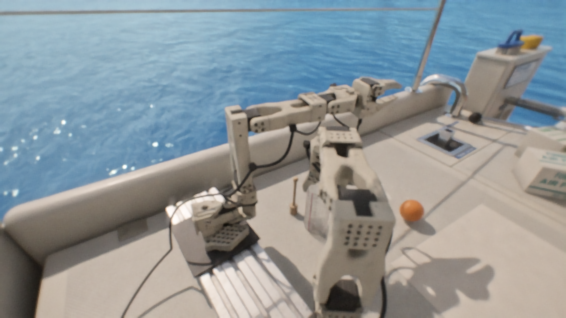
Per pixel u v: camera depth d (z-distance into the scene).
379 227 0.207
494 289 0.447
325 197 0.248
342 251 0.224
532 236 0.542
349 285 0.278
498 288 0.449
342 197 0.232
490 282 0.458
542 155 0.650
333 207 0.219
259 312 0.379
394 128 0.959
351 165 0.280
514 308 0.421
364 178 0.263
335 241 0.218
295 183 0.543
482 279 0.463
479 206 0.616
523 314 0.413
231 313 0.385
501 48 0.998
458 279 0.463
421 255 0.504
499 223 0.572
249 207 0.478
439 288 0.449
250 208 0.478
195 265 0.437
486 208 0.610
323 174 0.266
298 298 0.396
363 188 0.267
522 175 0.679
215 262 0.442
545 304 0.426
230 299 0.395
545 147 0.721
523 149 0.777
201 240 0.480
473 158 0.792
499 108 1.152
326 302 0.276
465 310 0.418
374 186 0.247
